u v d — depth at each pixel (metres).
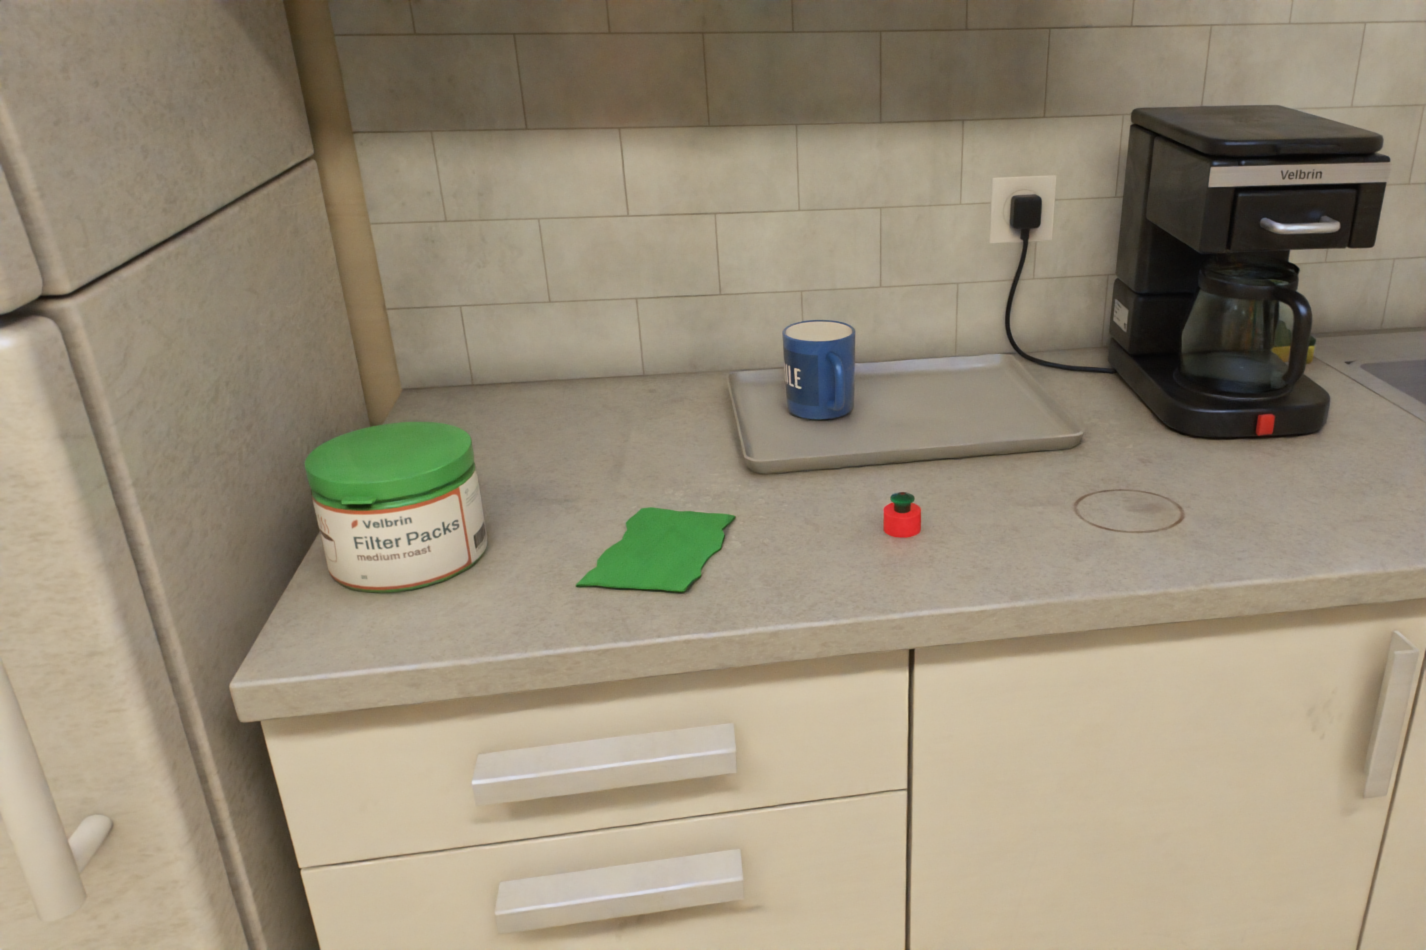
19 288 0.650
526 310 1.325
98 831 0.762
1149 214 1.233
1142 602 0.907
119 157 0.774
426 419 1.249
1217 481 1.094
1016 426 1.218
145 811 0.778
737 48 1.250
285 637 0.850
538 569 0.940
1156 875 1.075
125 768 0.762
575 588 0.911
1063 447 1.160
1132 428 1.219
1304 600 0.934
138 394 0.773
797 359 1.206
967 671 0.941
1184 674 0.983
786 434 1.199
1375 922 1.157
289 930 0.972
